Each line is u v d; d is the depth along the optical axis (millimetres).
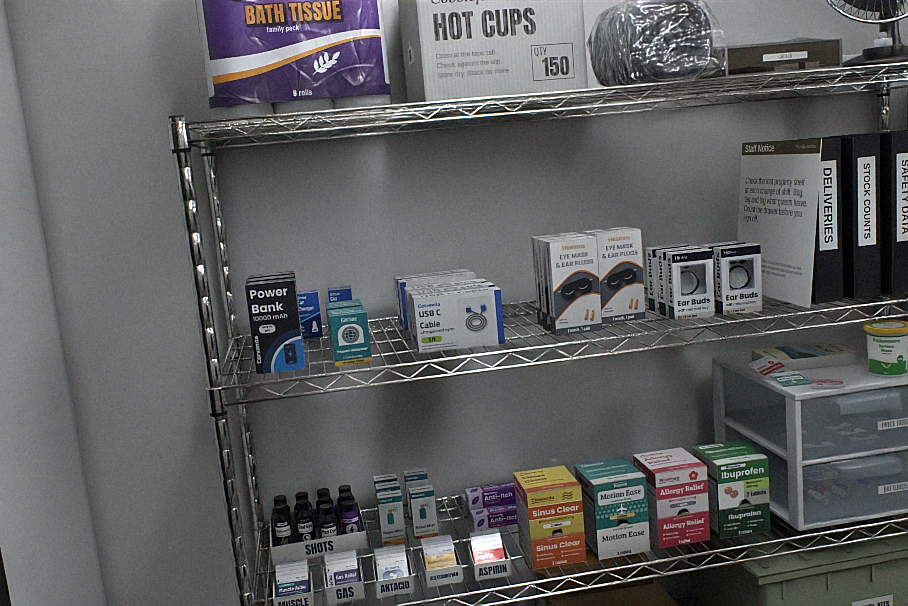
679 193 1972
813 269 1617
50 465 1620
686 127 1951
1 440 1394
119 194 1765
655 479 1611
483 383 1960
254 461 1866
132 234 1782
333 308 1545
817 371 1742
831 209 1599
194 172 1784
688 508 1631
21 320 1556
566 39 1625
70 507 1711
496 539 1621
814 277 1617
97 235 1770
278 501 1801
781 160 1670
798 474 1633
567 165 1917
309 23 1561
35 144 1724
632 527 1613
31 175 1717
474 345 1523
